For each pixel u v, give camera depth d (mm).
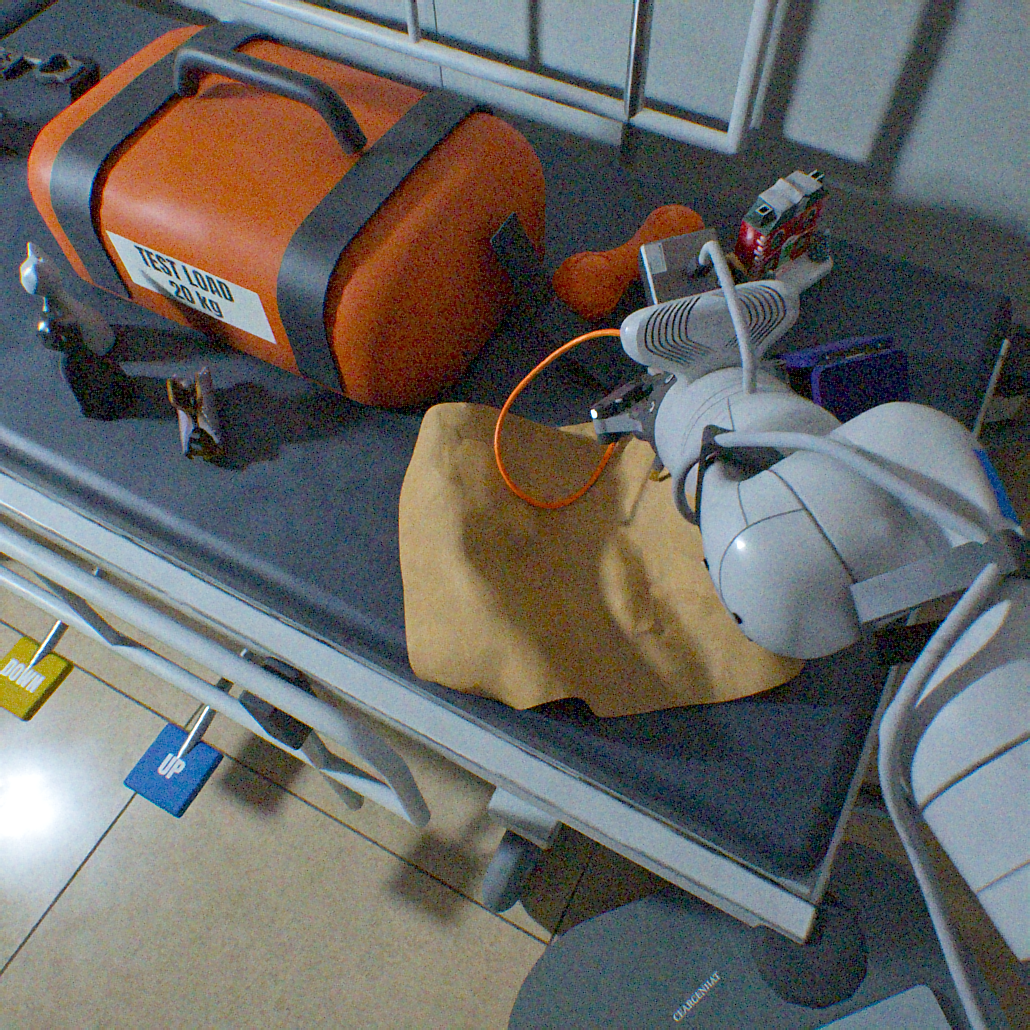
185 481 747
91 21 1108
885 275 862
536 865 1172
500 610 628
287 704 712
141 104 771
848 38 907
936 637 259
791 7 911
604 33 1035
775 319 452
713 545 318
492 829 1213
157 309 824
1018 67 852
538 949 1136
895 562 292
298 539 716
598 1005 843
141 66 814
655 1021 835
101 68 1056
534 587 670
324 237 686
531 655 610
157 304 816
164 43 836
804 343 818
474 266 728
